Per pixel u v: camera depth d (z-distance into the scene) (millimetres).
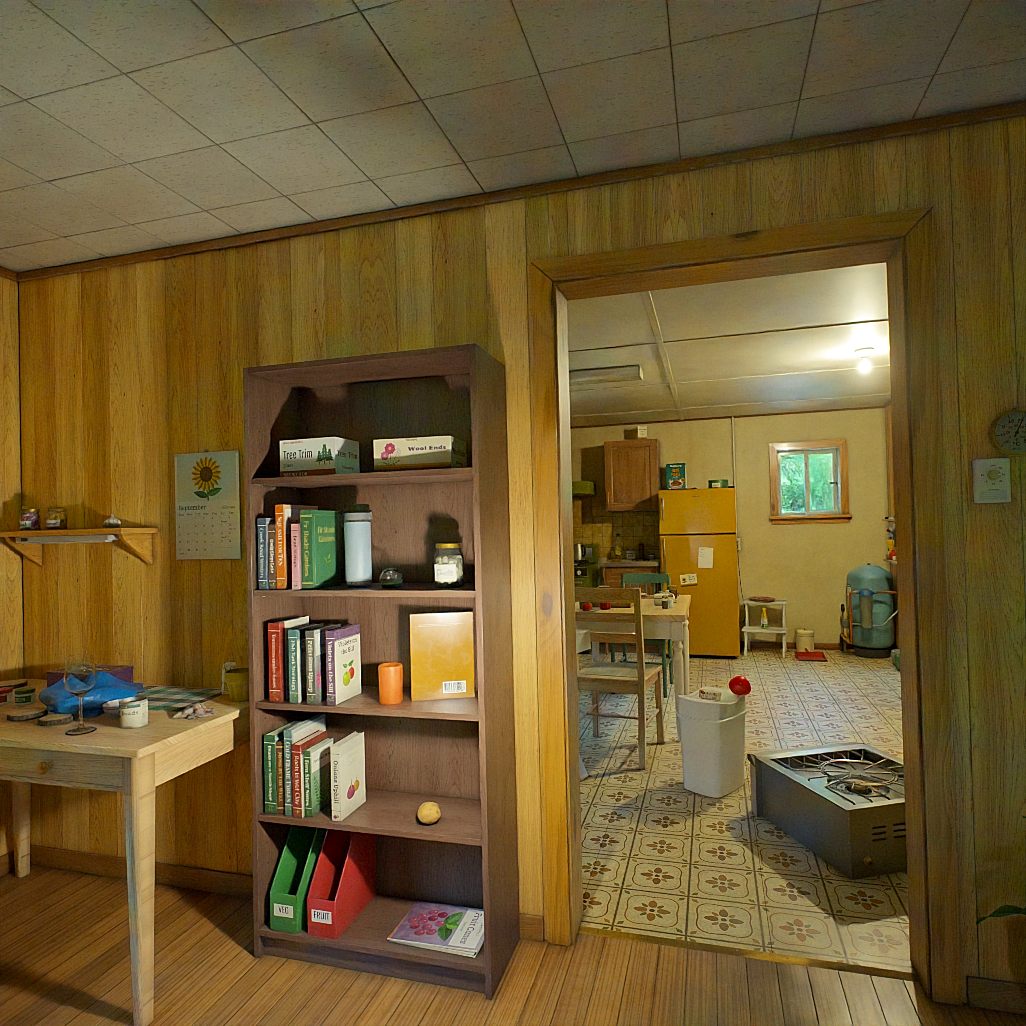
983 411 1779
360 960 1970
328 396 2287
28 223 2286
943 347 1805
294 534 2035
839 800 2457
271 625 2072
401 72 1581
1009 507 1761
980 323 1782
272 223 2332
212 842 2443
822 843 2551
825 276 2982
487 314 2169
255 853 2049
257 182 2056
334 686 2004
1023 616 1750
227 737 2106
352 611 2256
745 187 1949
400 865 2201
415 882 2186
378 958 1954
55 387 2666
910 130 1815
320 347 2334
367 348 2283
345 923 2032
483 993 1865
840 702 4709
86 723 1993
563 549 2092
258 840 2054
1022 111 1743
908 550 1852
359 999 1854
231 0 1352
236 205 2200
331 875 2132
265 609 2118
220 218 2286
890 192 1844
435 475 1901
